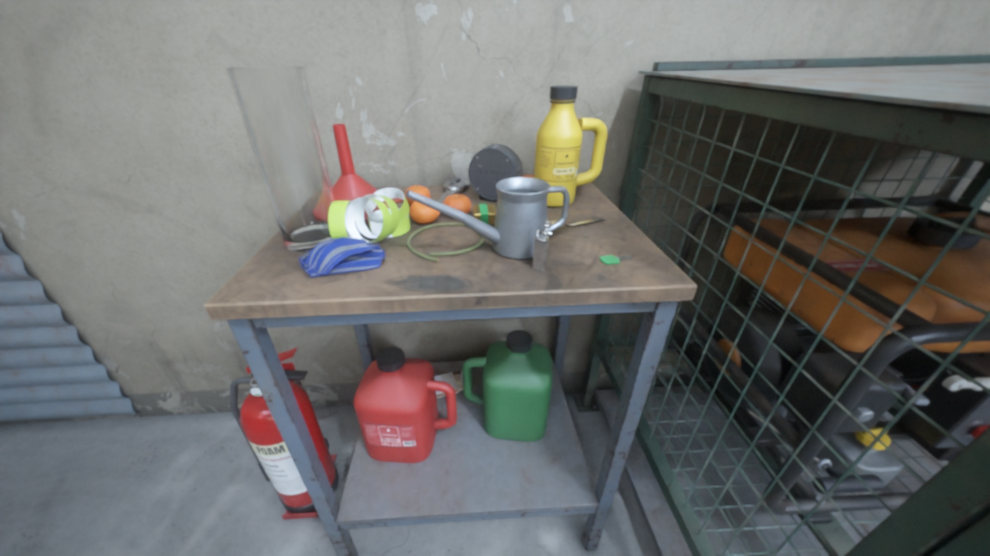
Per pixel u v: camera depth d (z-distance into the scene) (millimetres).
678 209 977
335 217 562
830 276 583
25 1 687
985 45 815
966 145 290
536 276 518
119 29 715
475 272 529
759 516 907
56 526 984
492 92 806
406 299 479
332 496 767
